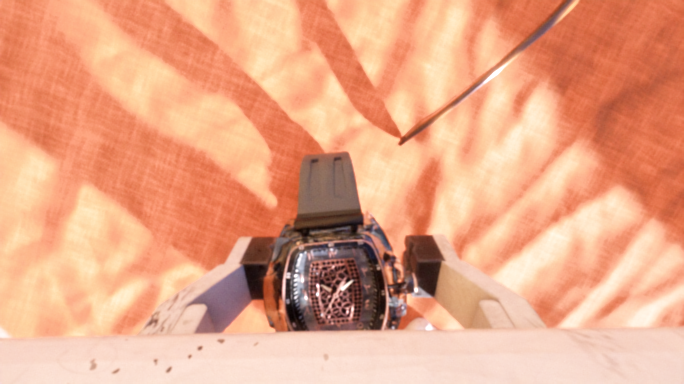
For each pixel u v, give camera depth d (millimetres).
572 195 137
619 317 146
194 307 71
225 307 85
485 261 141
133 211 134
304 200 92
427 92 129
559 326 146
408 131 126
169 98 127
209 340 56
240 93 128
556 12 91
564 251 141
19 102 126
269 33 124
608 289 144
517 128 132
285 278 83
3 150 129
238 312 91
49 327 141
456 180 135
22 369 50
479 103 130
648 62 129
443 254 91
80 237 135
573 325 146
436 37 126
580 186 137
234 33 124
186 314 69
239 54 125
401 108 130
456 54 127
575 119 132
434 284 94
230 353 53
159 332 65
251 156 131
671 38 128
